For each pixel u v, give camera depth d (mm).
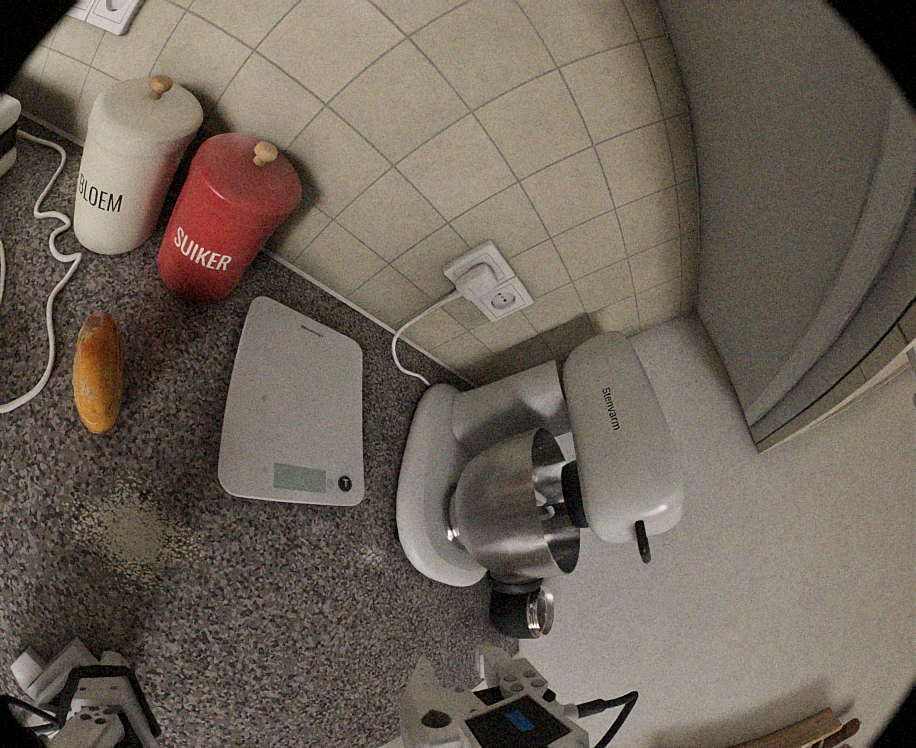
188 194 145
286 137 206
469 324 522
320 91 173
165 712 74
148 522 147
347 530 315
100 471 123
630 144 233
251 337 270
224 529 203
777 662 187
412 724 75
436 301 464
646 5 78
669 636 353
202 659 130
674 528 429
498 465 347
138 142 83
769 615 247
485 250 369
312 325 347
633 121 206
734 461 395
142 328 179
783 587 251
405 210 316
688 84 141
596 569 487
